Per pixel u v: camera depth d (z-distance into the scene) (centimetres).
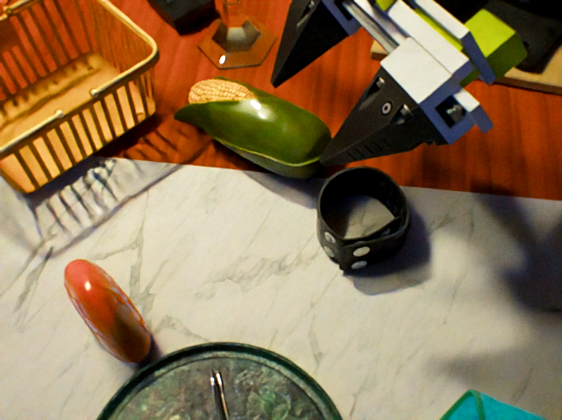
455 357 42.9
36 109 56.6
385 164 52.3
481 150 52.7
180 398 41.9
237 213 50.0
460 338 43.6
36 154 47.3
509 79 55.8
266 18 62.7
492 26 31.8
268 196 50.7
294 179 51.6
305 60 41.1
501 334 43.7
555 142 52.8
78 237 49.3
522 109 54.9
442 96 29.5
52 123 45.6
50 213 50.7
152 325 45.0
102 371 43.3
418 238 48.1
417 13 33.4
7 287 47.2
